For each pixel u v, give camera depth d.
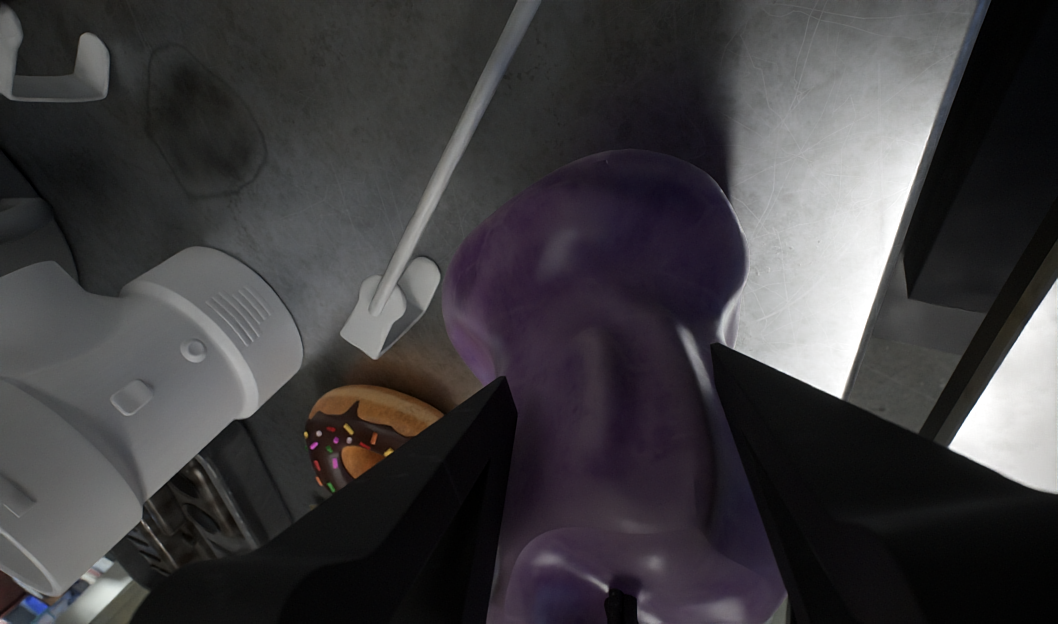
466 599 0.097
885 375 1.176
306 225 0.298
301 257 0.314
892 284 0.852
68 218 0.390
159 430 0.286
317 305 0.332
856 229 0.190
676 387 0.117
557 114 0.210
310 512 0.088
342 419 0.324
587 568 0.112
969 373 0.302
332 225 0.290
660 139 0.200
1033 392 0.273
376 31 0.221
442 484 0.094
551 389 0.130
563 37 0.194
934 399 1.163
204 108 0.280
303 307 0.338
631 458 0.109
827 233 0.195
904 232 0.186
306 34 0.234
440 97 0.225
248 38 0.247
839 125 0.175
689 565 0.099
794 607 0.089
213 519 0.510
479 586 0.102
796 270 0.206
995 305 0.292
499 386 0.121
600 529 0.101
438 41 0.213
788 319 0.218
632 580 0.107
